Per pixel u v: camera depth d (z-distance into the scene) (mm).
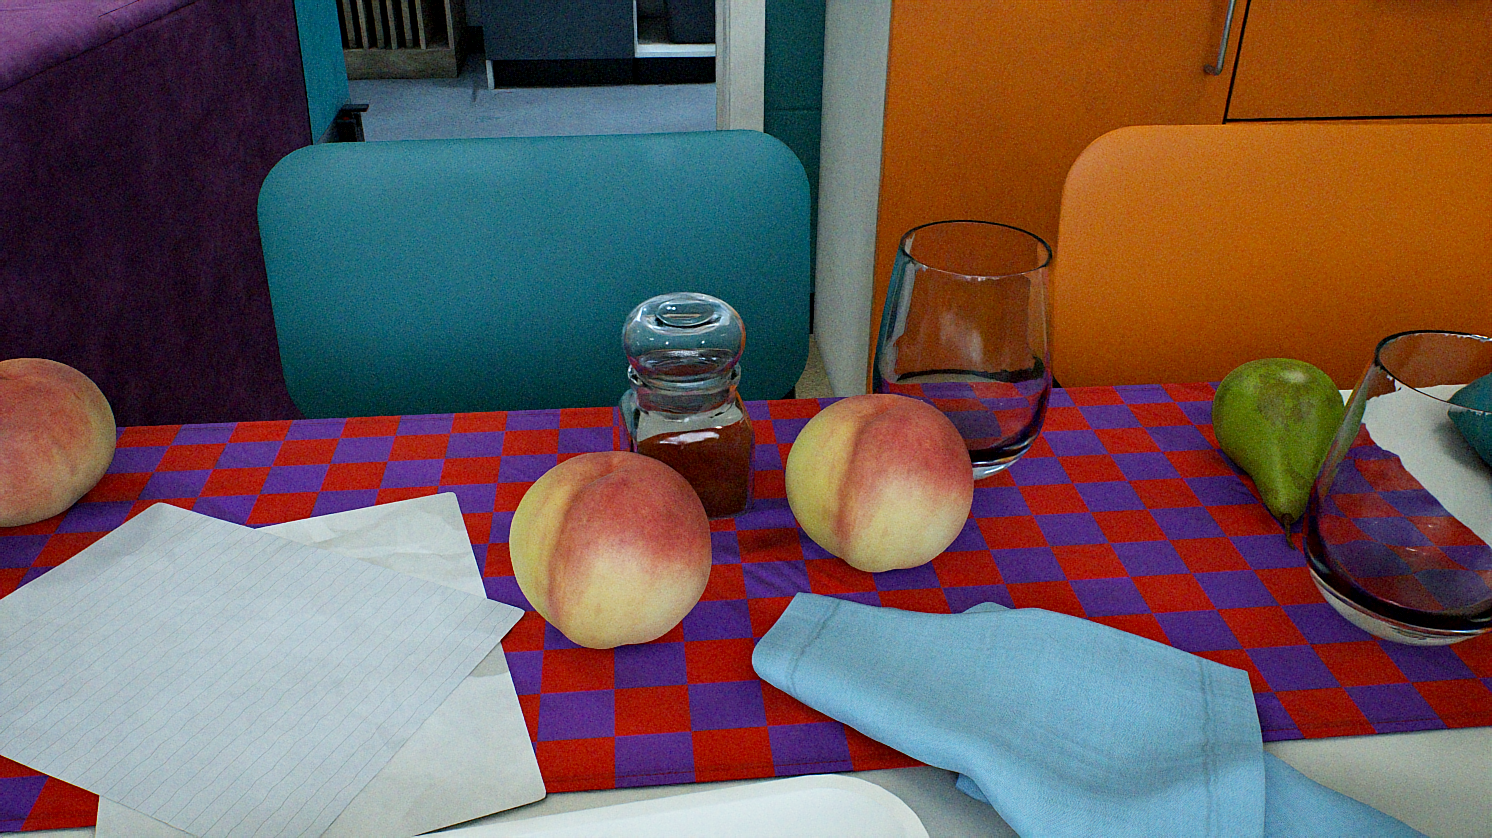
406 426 653
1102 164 860
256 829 413
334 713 461
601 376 883
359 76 4174
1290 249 891
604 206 839
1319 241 891
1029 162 1741
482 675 481
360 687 474
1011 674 465
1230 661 494
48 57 1028
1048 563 551
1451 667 492
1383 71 1729
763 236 864
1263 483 585
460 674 481
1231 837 397
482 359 864
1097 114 1716
